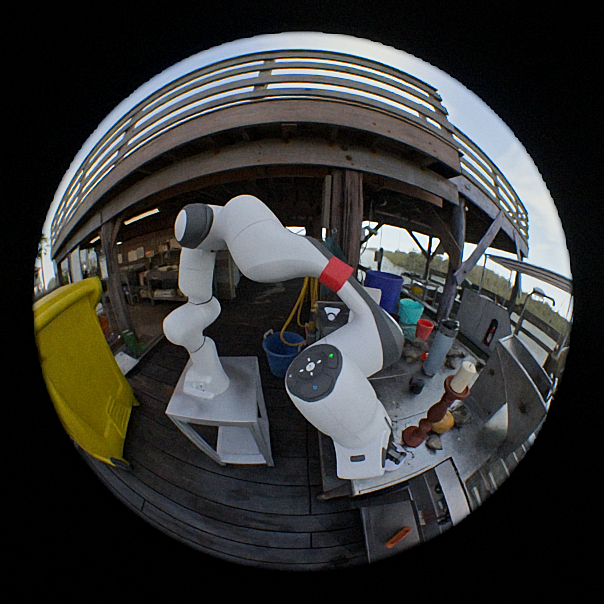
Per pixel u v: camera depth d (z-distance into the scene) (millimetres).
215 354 552
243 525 263
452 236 1537
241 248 239
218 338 2236
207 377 527
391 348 204
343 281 233
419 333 787
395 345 202
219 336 2287
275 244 235
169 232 3038
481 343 1351
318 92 472
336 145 852
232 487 537
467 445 184
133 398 802
